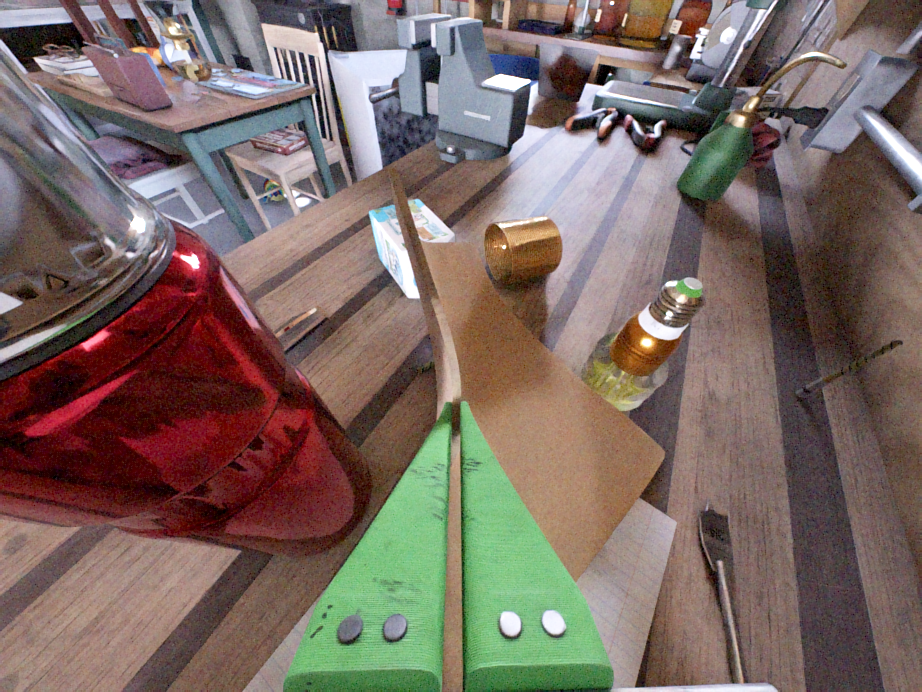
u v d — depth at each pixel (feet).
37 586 0.573
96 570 0.591
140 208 0.207
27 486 0.179
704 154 1.563
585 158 1.952
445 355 0.527
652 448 0.778
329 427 0.453
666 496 0.727
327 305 1.053
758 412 0.879
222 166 7.991
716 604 0.607
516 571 0.219
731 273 1.281
